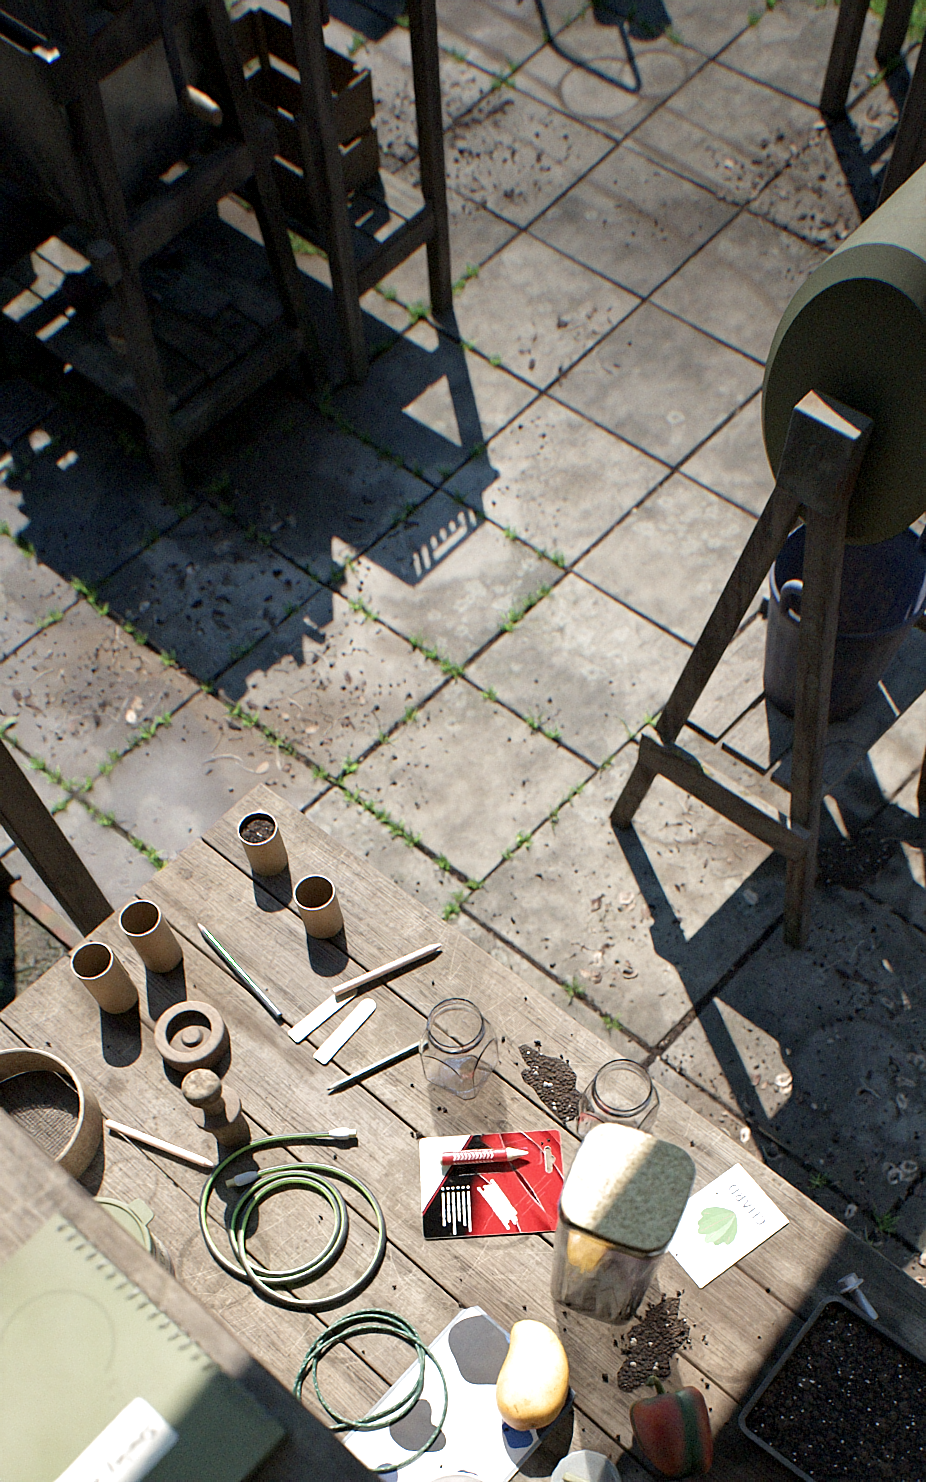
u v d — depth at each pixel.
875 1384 0.923
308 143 2.330
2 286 2.545
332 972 1.142
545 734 2.234
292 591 2.413
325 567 2.431
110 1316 0.575
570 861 2.127
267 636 2.372
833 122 2.821
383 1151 1.069
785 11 2.964
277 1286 1.028
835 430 1.235
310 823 1.210
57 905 2.161
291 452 2.557
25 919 2.120
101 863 2.190
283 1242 1.043
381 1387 0.989
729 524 2.403
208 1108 0.998
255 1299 1.025
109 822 2.222
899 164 1.605
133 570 2.459
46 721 2.325
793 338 1.262
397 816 2.188
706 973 2.024
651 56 2.944
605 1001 2.016
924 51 1.503
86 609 2.426
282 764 2.250
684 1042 1.978
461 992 1.125
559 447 2.513
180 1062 1.087
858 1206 1.851
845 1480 0.898
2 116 2.060
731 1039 1.974
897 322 1.175
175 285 2.504
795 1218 1.021
